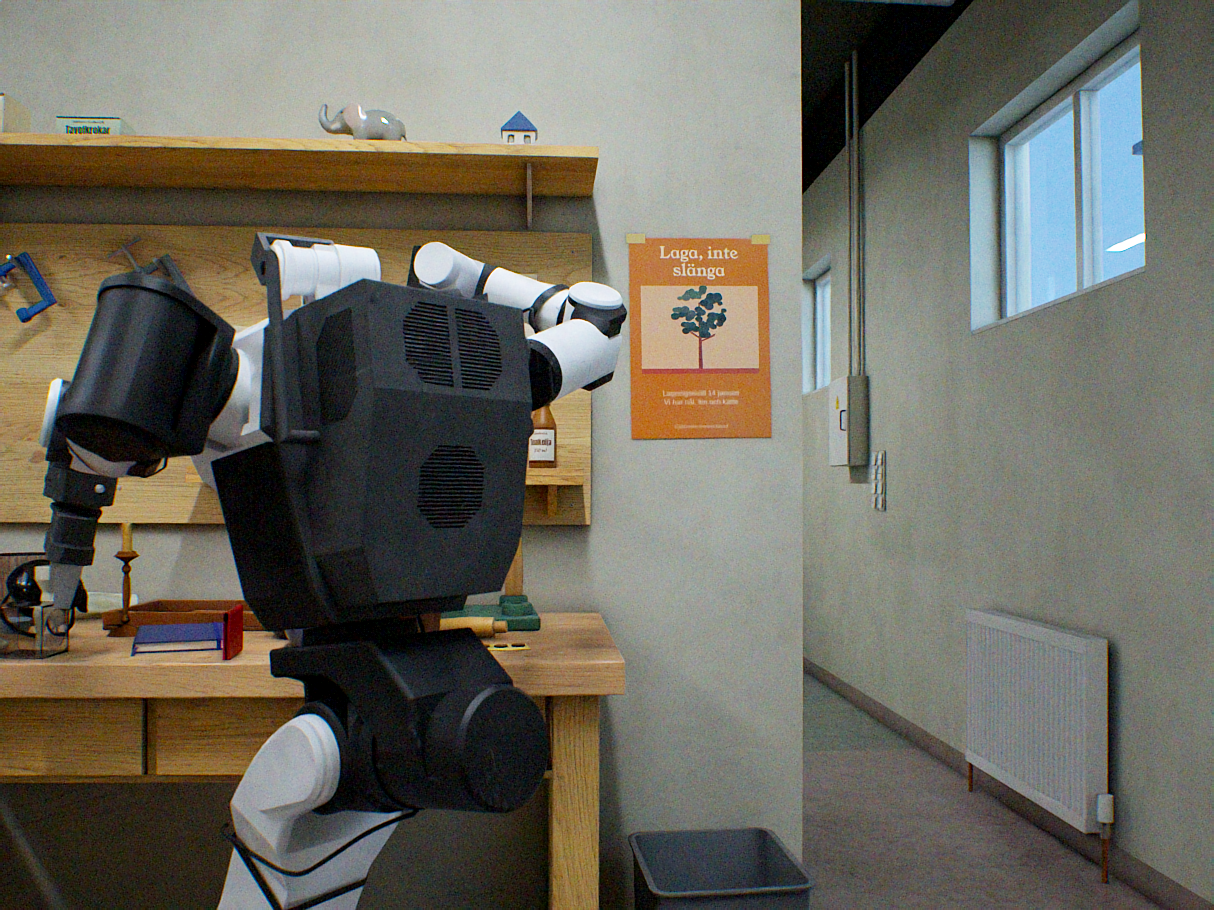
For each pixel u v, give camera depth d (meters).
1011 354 3.755
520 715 0.952
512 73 2.176
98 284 2.073
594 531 2.160
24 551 2.062
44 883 2.045
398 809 1.005
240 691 1.469
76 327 2.066
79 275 2.070
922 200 4.641
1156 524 2.853
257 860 1.105
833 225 6.057
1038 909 2.787
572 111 2.184
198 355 0.974
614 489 2.166
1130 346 2.987
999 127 4.037
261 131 2.128
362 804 0.998
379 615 1.013
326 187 2.107
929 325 4.554
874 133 5.313
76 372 0.902
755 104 2.217
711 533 2.180
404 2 2.161
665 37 2.205
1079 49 3.315
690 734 2.163
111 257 2.049
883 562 5.144
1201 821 2.632
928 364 4.564
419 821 2.111
